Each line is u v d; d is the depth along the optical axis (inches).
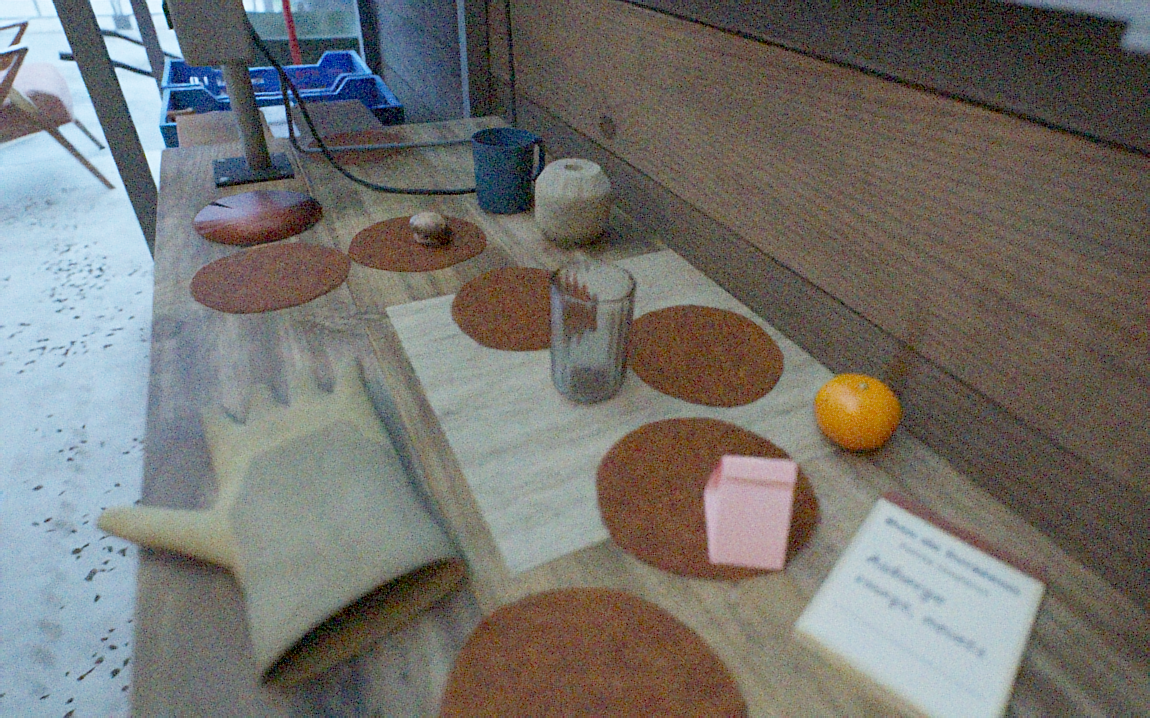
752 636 14.54
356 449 16.89
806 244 22.72
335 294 25.81
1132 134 13.66
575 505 17.37
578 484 17.99
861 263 20.77
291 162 37.48
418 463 18.50
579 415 20.34
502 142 33.31
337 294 25.82
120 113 37.99
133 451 64.08
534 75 39.76
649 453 18.87
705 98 25.77
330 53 75.49
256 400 18.35
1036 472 17.26
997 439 18.04
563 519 16.98
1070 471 16.45
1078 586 15.92
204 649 13.86
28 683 45.60
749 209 24.97
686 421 20.02
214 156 37.82
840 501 17.89
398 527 14.59
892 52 18.13
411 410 20.33
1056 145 14.96
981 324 17.62
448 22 52.15
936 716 12.79
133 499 59.21
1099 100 14.04
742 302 26.78
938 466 19.14
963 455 19.12
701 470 18.45
